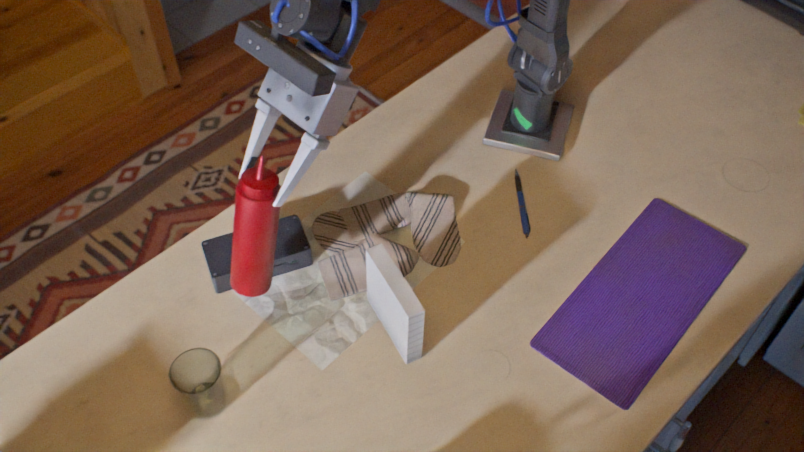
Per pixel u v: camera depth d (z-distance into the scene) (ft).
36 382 3.510
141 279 3.853
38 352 3.603
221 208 7.968
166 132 8.650
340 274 3.846
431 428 3.379
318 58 2.950
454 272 3.882
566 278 3.861
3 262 7.544
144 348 3.617
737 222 4.078
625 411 3.429
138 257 7.588
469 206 4.143
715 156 4.365
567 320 3.703
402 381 3.516
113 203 8.005
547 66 4.015
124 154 8.445
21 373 3.537
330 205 4.142
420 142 4.431
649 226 4.050
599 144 4.422
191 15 9.917
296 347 3.618
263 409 3.432
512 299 3.785
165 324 3.696
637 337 3.647
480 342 3.639
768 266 3.907
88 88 8.343
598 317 3.713
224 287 3.777
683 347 3.625
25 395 3.471
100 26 8.510
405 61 9.390
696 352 3.609
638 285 3.825
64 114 8.310
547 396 3.472
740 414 6.617
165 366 3.560
